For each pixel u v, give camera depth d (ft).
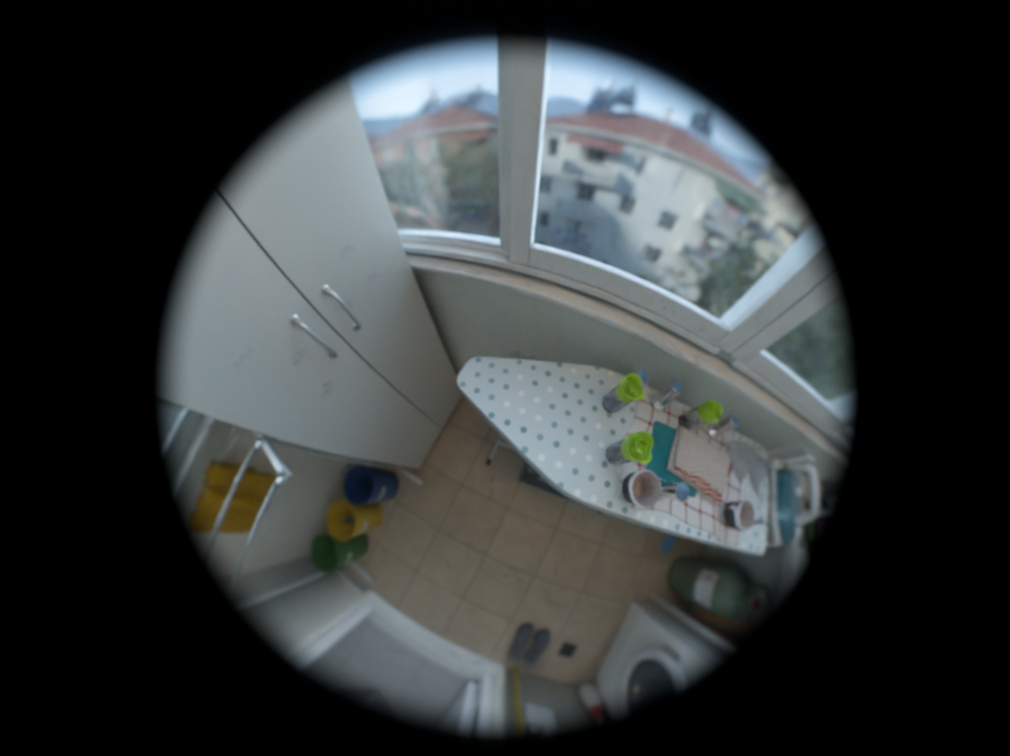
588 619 2.453
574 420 1.429
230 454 1.148
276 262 0.659
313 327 1.058
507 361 1.657
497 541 3.266
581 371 1.619
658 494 0.987
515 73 0.370
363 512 2.818
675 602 2.367
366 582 2.680
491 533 3.336
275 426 0.961
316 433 1.338
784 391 0.905
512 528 3.384
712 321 0.981
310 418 1.249
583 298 1.402
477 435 4.230
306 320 0.989
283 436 1.036
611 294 1.277
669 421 1.408
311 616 1.367
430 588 2.771
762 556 1.585
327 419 1.423
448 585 2.826
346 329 1.333
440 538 3.256
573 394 1.524
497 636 2.347
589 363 2.044
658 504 1.121
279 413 0.976
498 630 2.411
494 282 1.488
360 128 0.585
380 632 2.186
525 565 3.047
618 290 1.217
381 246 1.274
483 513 3.512
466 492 3.692
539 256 1.280
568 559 3.074
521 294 1.677
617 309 1.363
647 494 1.073
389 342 1.862
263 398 0.841
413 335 2.176
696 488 1.114
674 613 1.829
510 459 4.005
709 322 0.998
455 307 2.240
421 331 2.283
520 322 2.002
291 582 1.632
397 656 1.962
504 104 0.548
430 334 2.479
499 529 3.374
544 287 1.449
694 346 1.230
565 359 2.182
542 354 2.300
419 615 2.478
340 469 2.993
